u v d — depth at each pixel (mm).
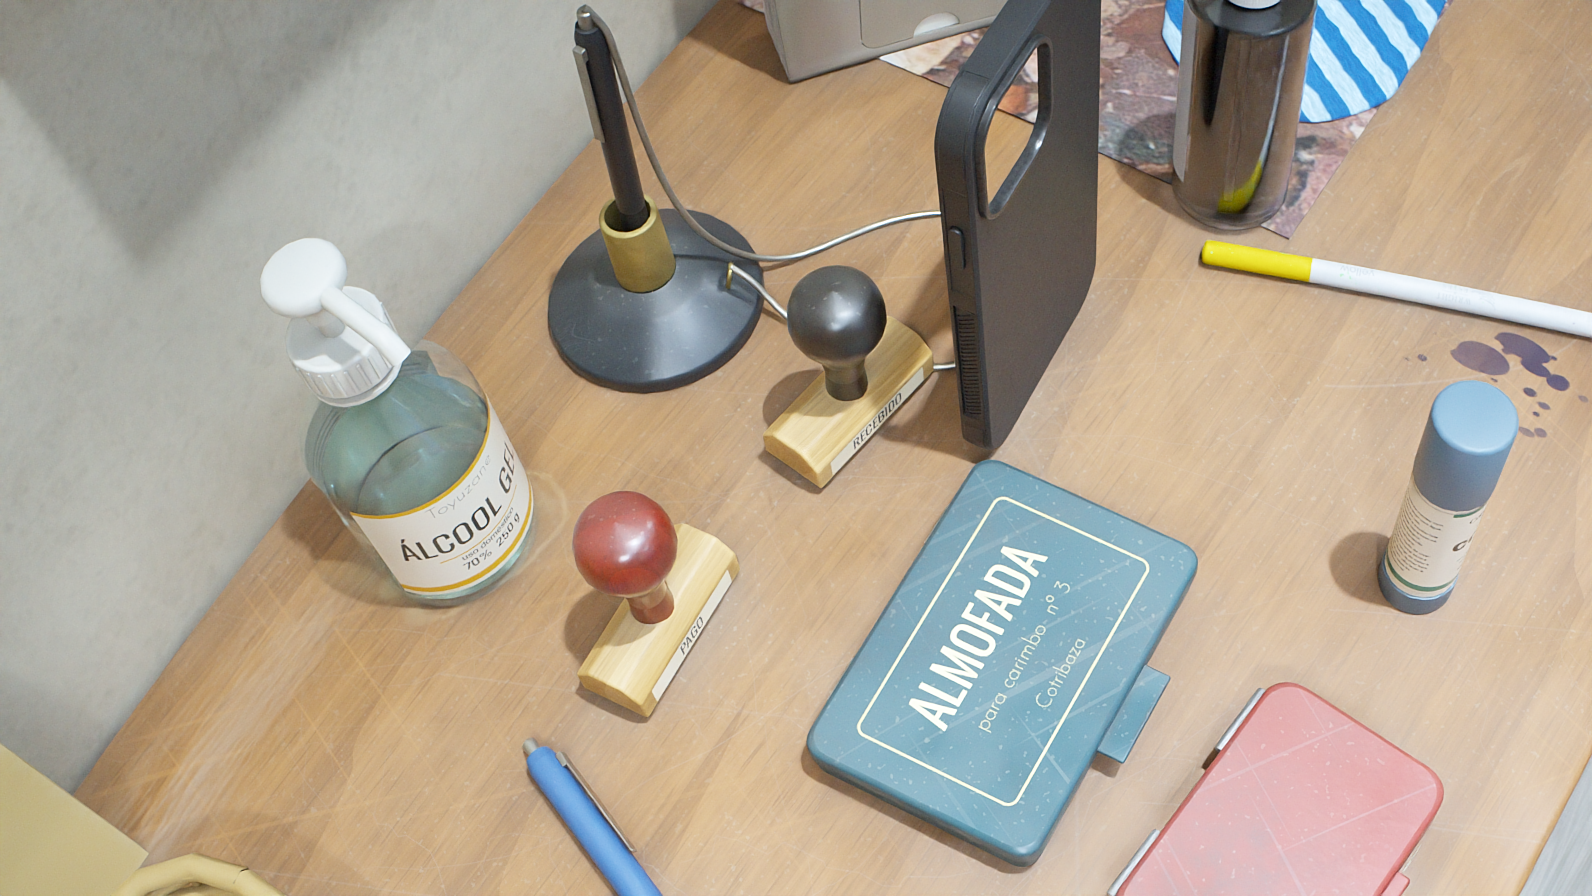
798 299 525
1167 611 551
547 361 602
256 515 581
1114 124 629
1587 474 584
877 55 639
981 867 545
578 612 573
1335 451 587
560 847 548
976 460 587
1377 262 610
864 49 634
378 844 550
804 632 569
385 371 479
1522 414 591
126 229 459
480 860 547
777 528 581
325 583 578
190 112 457
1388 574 560
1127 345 600
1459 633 566
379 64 516
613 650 545
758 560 577
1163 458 587
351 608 575
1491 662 563
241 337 528
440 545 536
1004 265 505
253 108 478
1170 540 558
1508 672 562
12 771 487
